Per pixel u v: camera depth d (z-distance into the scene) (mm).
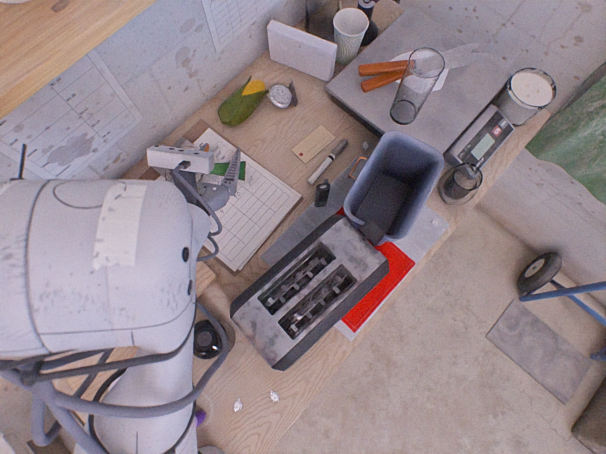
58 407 186
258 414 726
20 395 868
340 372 1500
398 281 799
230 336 713
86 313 169
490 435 1444
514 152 887
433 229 833
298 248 639
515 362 1517
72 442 843
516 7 953
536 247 1616
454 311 1571
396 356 1520
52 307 164
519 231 1617
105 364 188
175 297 187
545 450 1432
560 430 1452
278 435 717
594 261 1429
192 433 292
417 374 1502
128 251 171
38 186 181
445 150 818
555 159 1136
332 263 627
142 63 690
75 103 637
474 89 858
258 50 935
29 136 614
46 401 182
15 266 158
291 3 908
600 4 825
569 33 911
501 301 1585
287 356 588
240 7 783
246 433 717
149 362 197
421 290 1594
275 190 848
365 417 1456
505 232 1669
